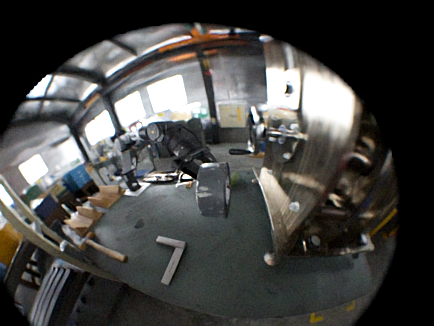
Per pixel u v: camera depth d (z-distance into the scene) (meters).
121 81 2.133
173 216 0.467
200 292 0.234
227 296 0.214
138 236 0.410
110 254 0.328
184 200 0.539
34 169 2.872
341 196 0.233
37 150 2.593
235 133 4.081
